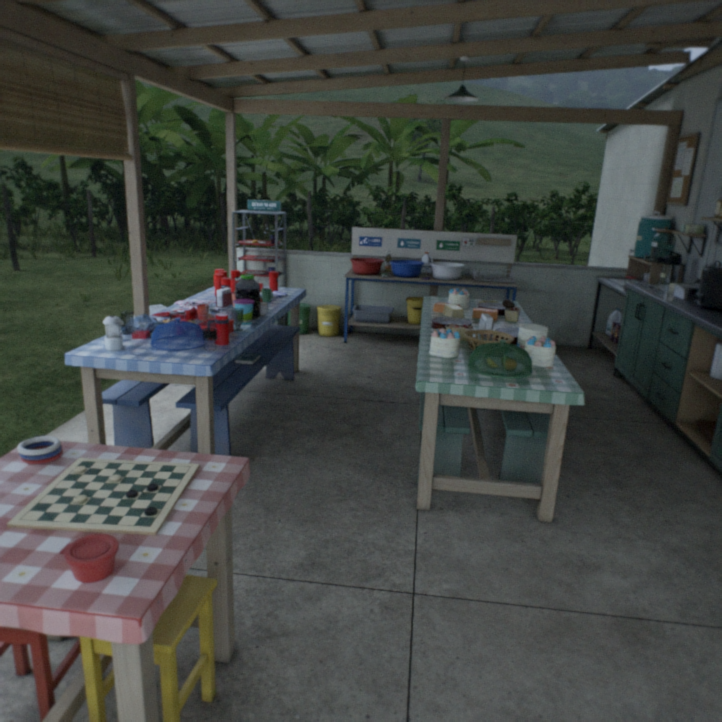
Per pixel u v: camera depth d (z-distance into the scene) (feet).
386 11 13.059
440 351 10.924
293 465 11.936
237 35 13.555
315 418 14.361
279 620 7.710
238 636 7.411
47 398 15.201
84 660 5.551
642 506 10.910
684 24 15.695
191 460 6.571
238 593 8.181
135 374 10.488
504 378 9.883
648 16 15.458
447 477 10.365
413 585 8.508
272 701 6.506
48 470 6.222
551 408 9.755
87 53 12.297
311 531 9.705
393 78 20.378
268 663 7.016
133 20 13.465
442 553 9.263
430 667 7.054
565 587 8.583
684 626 7.900
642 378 16.145
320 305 22.308
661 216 19.442
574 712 6.523
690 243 18.235
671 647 7.523
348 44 16.709
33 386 16.007
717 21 15.589
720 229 15.569
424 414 9.990
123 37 13.861
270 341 15.498
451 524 10.072
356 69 20.190
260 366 13.403
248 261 22.700
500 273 20.920
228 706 6.422
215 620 6.843
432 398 9.894
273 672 6.890
